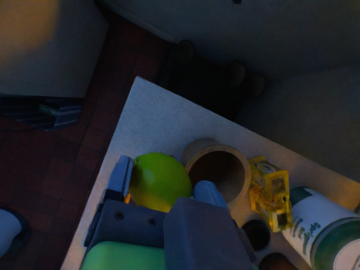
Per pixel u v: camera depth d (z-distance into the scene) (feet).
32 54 1.985
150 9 2.784
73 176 4.121
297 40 1.936
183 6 2.289
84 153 4.035
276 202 1.010
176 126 1.112
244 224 1.321
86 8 2.568
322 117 2.026
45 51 2.145
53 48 2.250
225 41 2.679
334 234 0.903
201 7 2.136
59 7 2.093
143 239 0.262
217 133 1.151
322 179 1.315
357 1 1.295
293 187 1.304
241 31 2.238
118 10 3.288
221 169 1.194
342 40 1.680
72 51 2.645
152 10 2.785
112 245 0.235
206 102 3.837
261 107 3.331
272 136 2.708
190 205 0.268
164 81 3.880
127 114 1.064
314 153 1.941
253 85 3.286
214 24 2.364
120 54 3.679
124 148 1.106
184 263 0.197
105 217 0.264
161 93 1.059
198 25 2.583
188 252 0.202
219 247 0.225
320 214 1.016
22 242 4.063
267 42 2.215
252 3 1.716
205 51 3.434
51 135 3.874
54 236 4.389
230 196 0.950
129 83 3.819
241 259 0.226
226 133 1.157
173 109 1.087
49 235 4.369
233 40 2.543
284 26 1.820
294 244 1.105
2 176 3.952
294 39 1.942
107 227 0.252
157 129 1.103
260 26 1.983
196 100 4.043
